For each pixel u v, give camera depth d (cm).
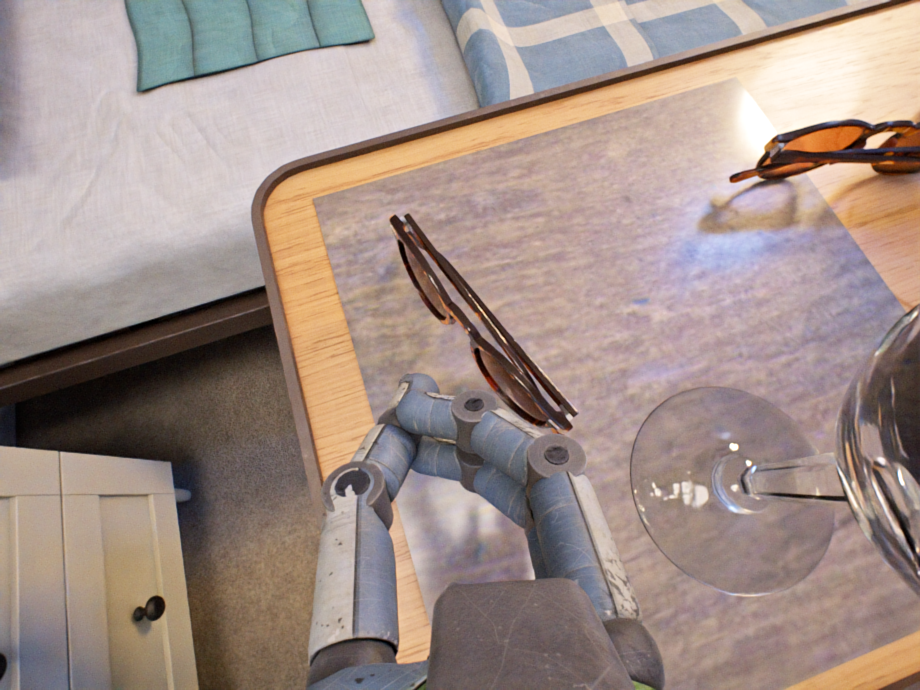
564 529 11.1
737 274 26.8
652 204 28.4
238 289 59.9
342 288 26.8
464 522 22.5
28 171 51.1
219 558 90.1
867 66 32.0
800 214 28.1
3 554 49.8
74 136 53.0
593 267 27.0
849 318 25.8
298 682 83.2
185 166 51.1
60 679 50.7
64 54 57.2
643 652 8.8
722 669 20.4
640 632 9.2
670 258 27.2
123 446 97.6
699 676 20.3
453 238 27.8
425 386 17.9
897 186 28.7
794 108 30.9
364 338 25.8
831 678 20.3
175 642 69.4
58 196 49.9
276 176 28.9
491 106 30.5
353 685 8.7
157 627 67.9
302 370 25.3
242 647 85.1
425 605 21.3
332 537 12.4
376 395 24.7
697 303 26.2
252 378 102.2
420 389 16.5
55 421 99.6
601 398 24.5
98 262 48.6
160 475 78.5
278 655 84.6
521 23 55.5
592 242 27.6
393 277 27.0
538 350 25.4
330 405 24.6
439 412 15.1
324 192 29.2
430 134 30.4
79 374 65.1
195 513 93.0
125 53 56.7
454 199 28.8
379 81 54.8
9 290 47.9
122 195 49.5
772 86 31.6
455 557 22.0
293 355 25.3
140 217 48.6
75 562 57.2
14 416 99.8
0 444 94.7
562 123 30.7
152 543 72.5
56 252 47.9
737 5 56.5
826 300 26.1
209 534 91.6
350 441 24.0
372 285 26.9
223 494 94.1
